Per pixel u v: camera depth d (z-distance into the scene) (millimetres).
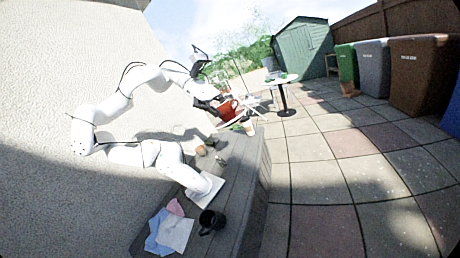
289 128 1406
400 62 388
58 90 214
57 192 159
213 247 236
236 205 366
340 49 1225
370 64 799
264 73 3390
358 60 980
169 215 384
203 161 722
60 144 216
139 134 541
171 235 295
